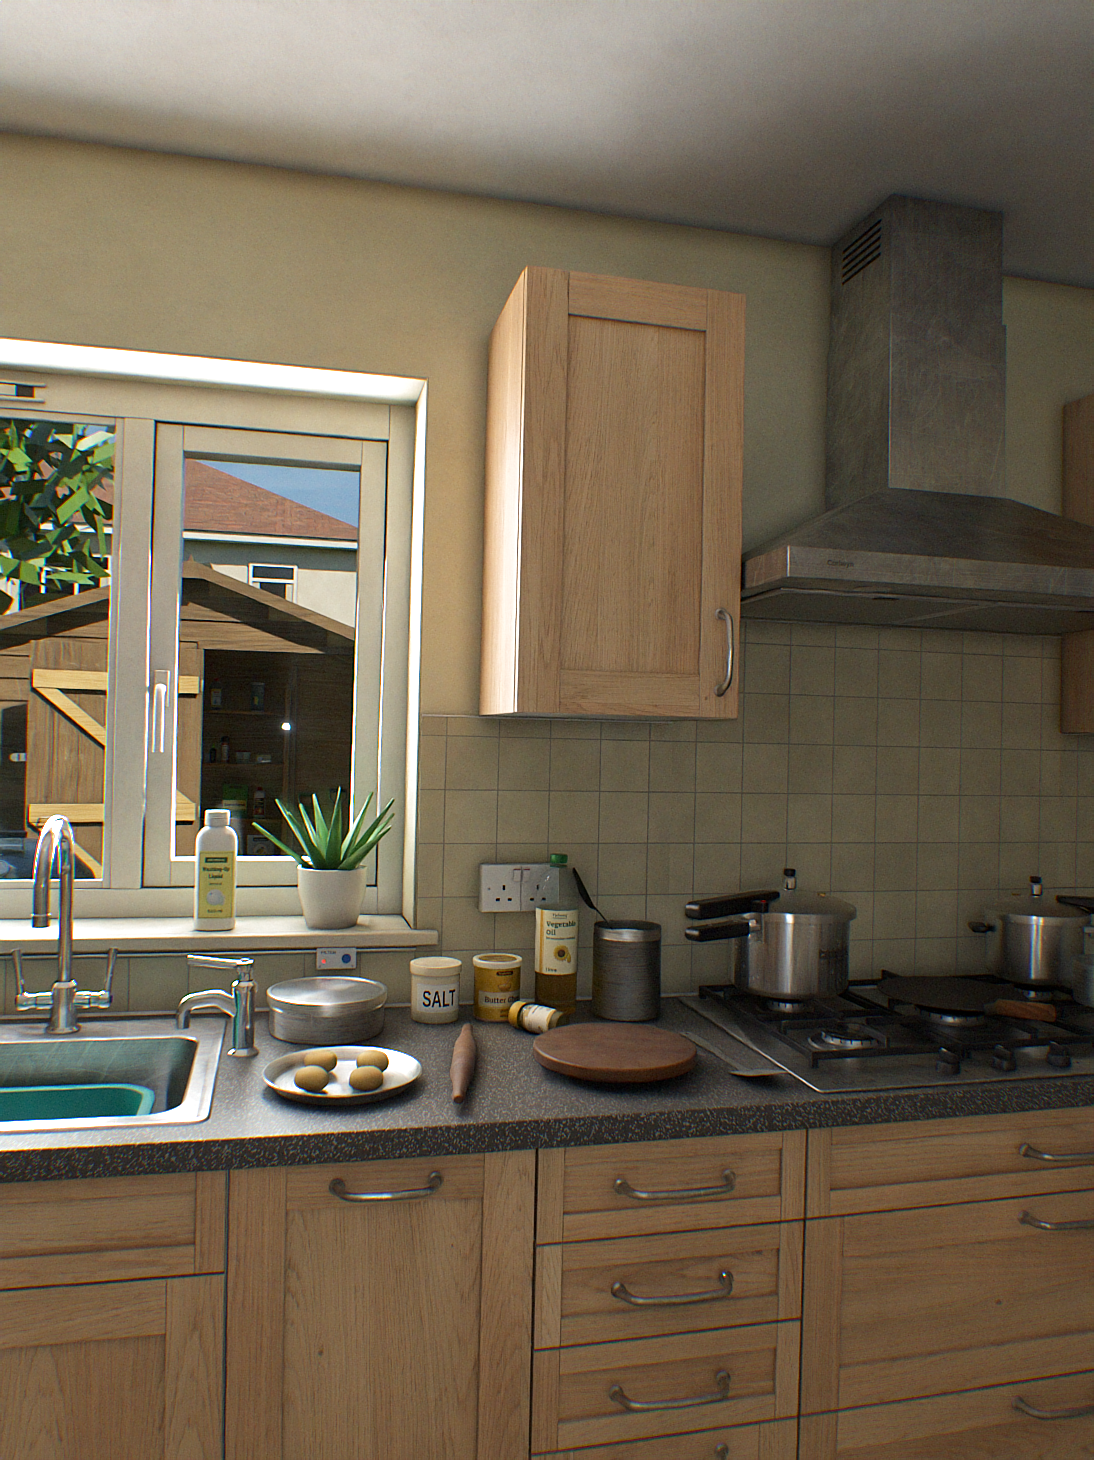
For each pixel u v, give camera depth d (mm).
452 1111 1397
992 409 1986
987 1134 1587
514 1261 1404
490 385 1960
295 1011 1682
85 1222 1284
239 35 1539
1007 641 2254
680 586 1752
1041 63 1554
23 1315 1259
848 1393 1521
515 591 1701
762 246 2134
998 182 1893
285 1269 1341
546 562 1689
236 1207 1319
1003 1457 1592
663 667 1744
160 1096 1696
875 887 2175
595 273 2049
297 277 1914
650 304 1734
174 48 1571
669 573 1747
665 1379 1462
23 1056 1652
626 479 1731
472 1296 1398
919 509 1853
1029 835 2264
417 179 1939
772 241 2139
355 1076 1453
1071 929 2006
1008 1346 1586
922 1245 1551
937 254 1966
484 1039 1739
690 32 1513
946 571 1681
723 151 1822
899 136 1759
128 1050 1690
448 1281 1391
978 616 1985
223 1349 1315
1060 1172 1609
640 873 2054
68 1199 1273
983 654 2240
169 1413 1298
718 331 1763
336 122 1760
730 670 1717
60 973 1705
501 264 2005
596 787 2034
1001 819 2248
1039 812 2271
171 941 1827
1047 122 1703
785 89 1641
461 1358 1394
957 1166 1574
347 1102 1404
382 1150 1326
